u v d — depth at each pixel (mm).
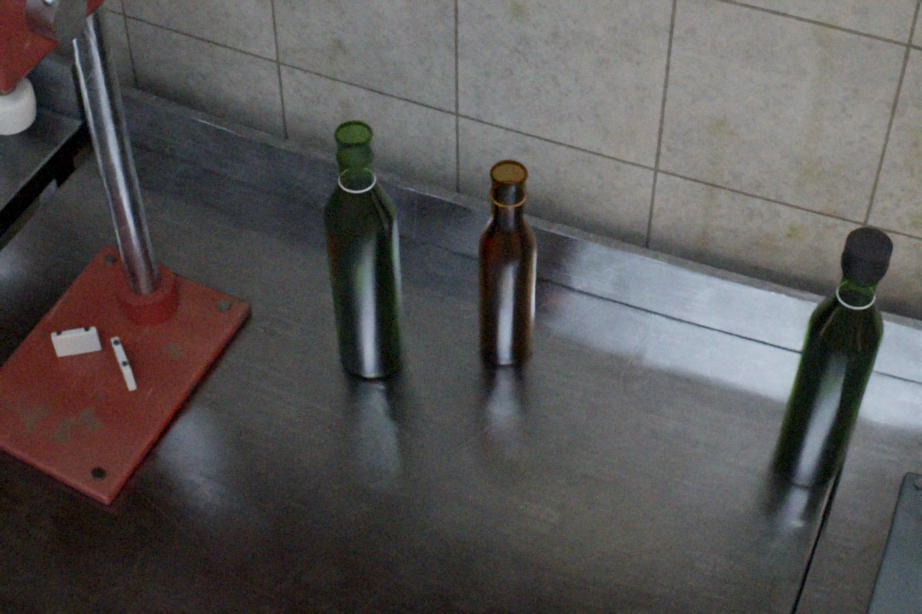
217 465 1083
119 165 1097
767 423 1161
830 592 1007
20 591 941
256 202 1366
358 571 1006
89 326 1184
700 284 1229
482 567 1020
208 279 1269
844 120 1130
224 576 987
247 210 1355
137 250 1155
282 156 1343
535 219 1272
